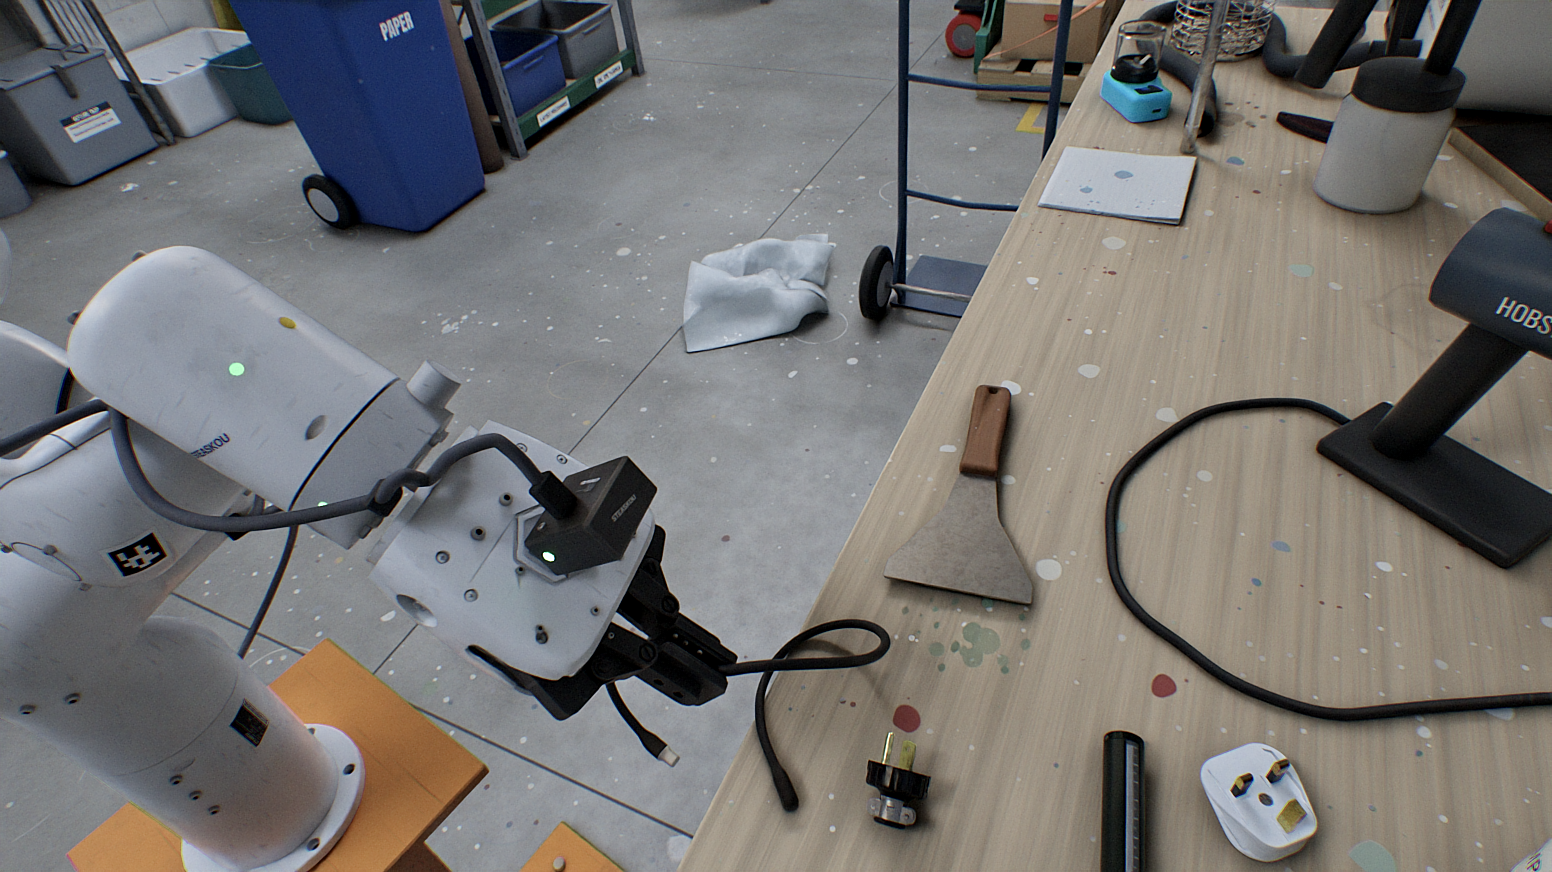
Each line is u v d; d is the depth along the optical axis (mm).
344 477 349
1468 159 955
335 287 2713
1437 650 522
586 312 2491
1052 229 917
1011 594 565
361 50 2493
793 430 2044
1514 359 535
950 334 2272
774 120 3394
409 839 611
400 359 2393
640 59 3856
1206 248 866
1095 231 907
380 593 1778
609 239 2797
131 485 347
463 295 2615
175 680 491
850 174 2998
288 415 342
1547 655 514
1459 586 554
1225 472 642
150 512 369
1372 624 539
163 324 328
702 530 1834
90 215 3259
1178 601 563
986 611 569
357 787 634
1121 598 564
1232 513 613
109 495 359
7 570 417
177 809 530
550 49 3382
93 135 3463
